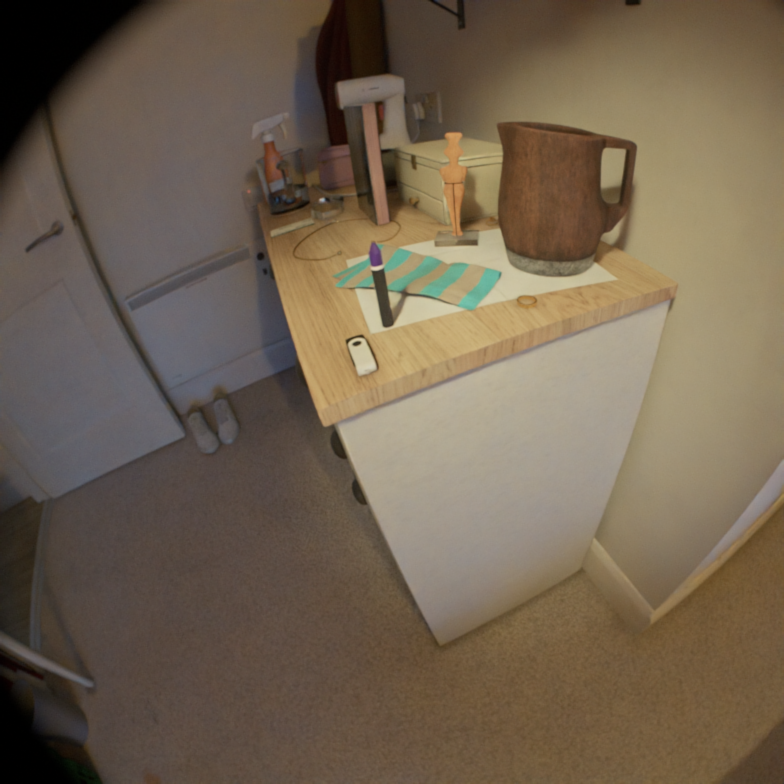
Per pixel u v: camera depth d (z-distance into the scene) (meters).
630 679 0.866
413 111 0.857
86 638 0.857
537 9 0.423
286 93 1.032
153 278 1.198
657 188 0.454
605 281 0.470
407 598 1.056
